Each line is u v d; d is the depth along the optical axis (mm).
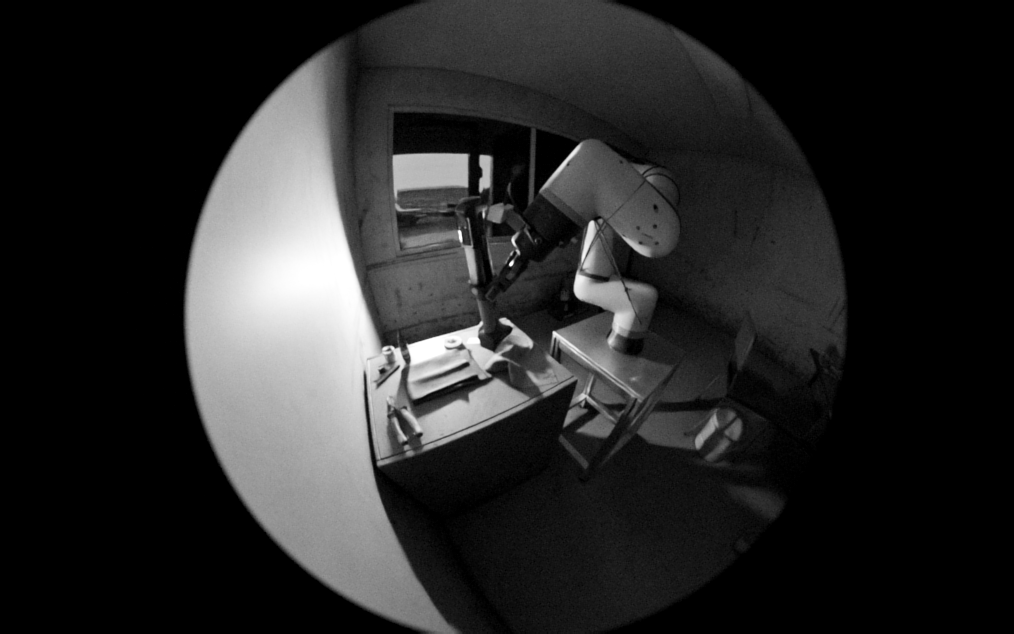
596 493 845
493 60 859
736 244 1808
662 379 603
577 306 2703
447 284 1815
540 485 909
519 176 5020
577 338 812
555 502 822
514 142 4500
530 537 665
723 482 695
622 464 976
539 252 368
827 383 363
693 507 640
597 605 328
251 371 121
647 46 472
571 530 684
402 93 887
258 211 147
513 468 754
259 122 83
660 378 608
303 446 171
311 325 325
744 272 1805
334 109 409
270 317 183
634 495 799
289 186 233
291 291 258
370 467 364
